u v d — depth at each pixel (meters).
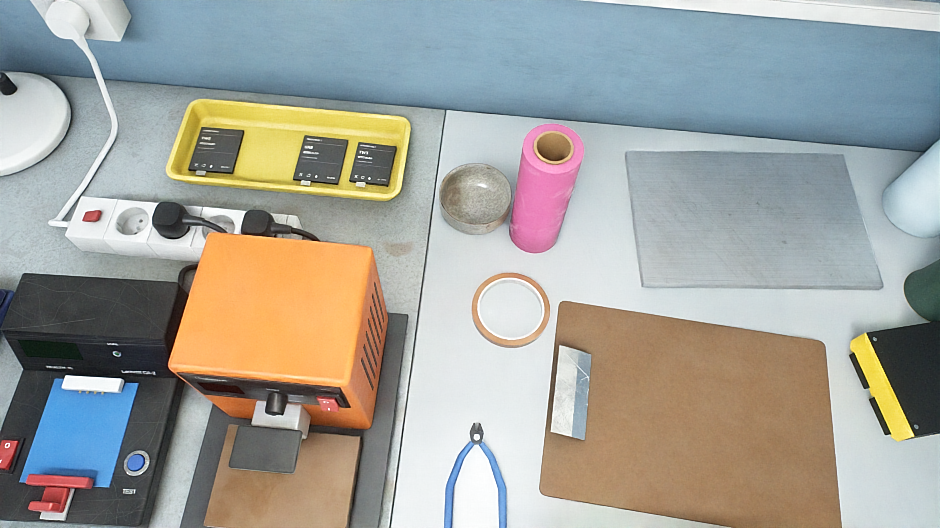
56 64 0.905
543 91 0.868
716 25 0.746
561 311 0.780
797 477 0.702
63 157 0.860
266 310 0.570
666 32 0.761
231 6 0.783
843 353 0.771
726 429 0.723
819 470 0.707
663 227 0.826
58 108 0.871
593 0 0.709
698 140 0.904
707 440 0.717
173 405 0.695
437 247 0.817
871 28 0.731
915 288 0.791
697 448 0.713
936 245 0.841
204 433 0.707
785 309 0.794
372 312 0.630
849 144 0.911
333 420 0.669
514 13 0.756
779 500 0.691
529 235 0.777
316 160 0.860
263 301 0.573
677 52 0.787
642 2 0.706
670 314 0.786
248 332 0.560
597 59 0.809
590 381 0.743
